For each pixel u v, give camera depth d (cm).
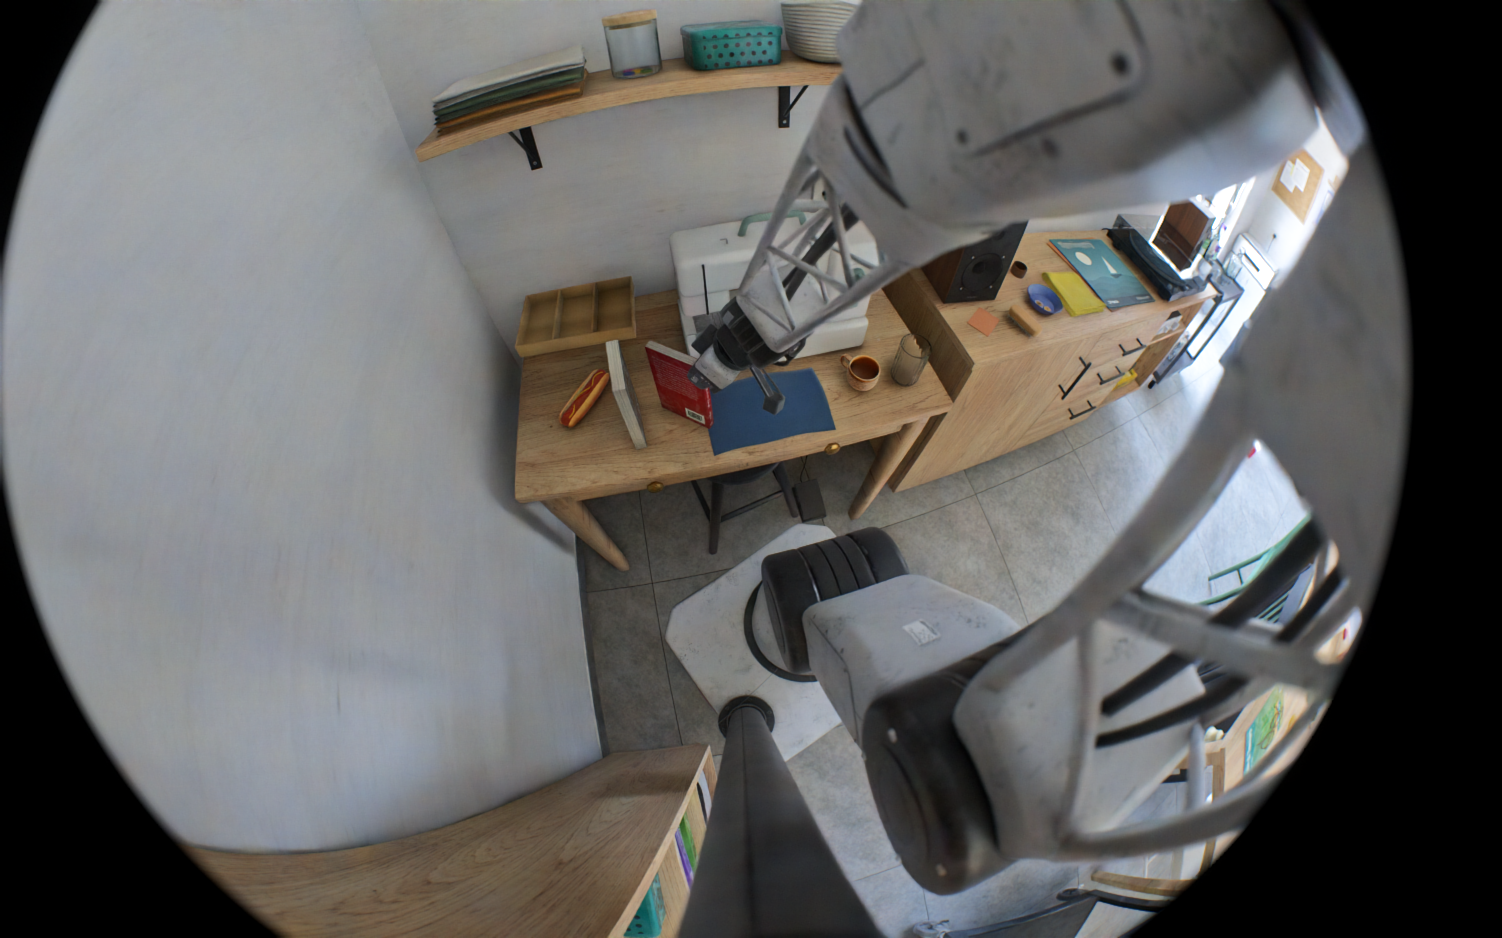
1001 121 7.3
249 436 28.3
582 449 83.1
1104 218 115.6
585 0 56.3
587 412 88.6
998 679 9.8
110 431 9.9
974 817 8.0
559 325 94.5
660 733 102.0
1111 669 8.6
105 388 9.8
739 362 58.7
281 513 30.5
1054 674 9.6
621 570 136.3
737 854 7.5
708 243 74.4
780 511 146.6
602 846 28.8
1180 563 99.0
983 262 84.6
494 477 90.9
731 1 60.8
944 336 92.1
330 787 18.0
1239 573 68.5
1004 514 134.1
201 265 22.3
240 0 15.8
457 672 52.7
